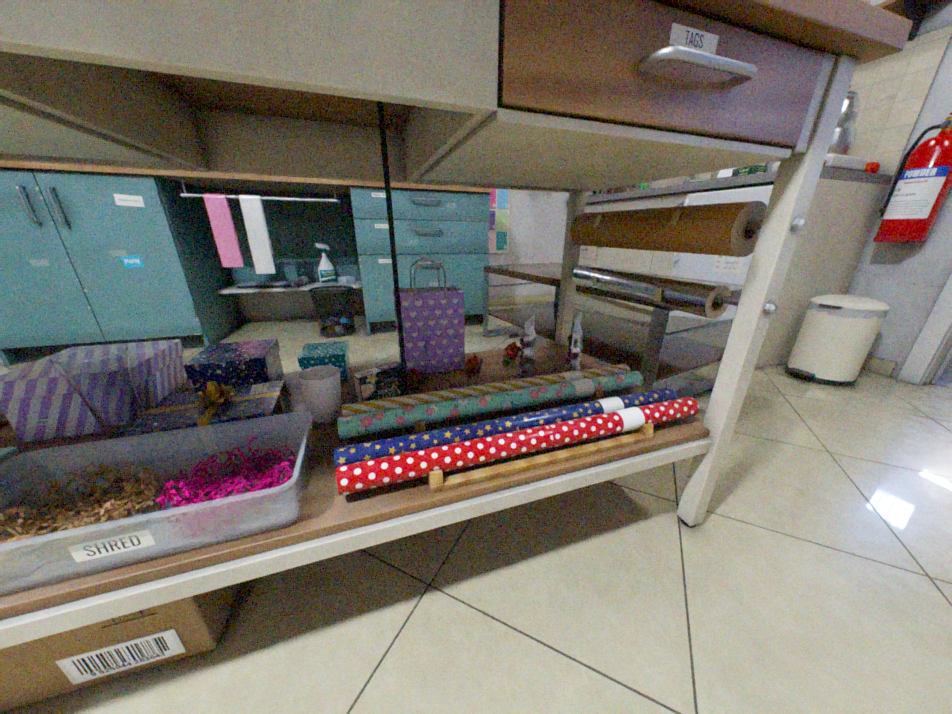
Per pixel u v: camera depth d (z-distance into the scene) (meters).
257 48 0.261
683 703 0.483
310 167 0.776
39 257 1.498
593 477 0.594
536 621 0.582
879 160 1.556
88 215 1.504
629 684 0.502
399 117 0.723
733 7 0.358
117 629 0.472
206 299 1.889
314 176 0.785
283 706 0.474
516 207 2.775
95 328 1.650
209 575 0.408
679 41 0.366
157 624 0.488
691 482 0.742
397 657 0.530
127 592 0.385
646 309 2.343
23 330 1.564
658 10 0.348
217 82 0.560
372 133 0.794
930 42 1.385
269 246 1.812
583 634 0.564
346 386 0.855
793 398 1.387
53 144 0.464
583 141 0.414
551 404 0.779
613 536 0.746
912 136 1.463
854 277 1.687
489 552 0.705
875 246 1.606
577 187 0.841
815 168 0.500
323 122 0.756
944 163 1.303
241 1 0.249
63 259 1.526
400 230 1.964
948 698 0.491
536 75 0.330
